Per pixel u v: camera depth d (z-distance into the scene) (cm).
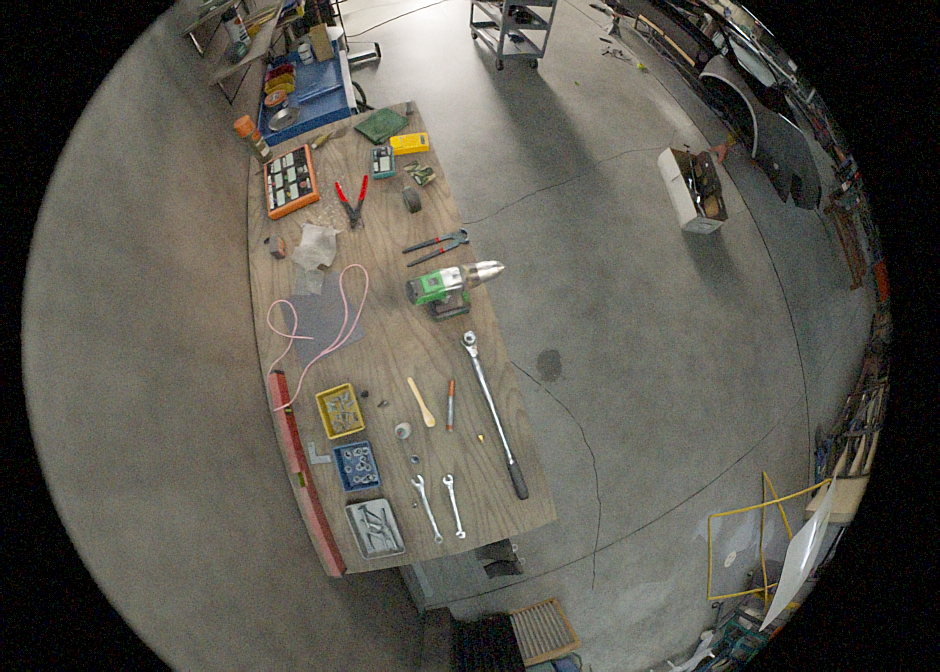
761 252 197.6
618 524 159.1
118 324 34.3
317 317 88.0
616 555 155.0
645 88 229.9
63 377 18.3
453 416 84.0
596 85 224.5
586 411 171.9
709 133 223.3
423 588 150.2
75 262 22.3
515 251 188.4
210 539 41.1
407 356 86.7
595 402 172.9
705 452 166.9
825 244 211.7
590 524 159.4
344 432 82.0
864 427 114.7
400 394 84.8
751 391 174.6
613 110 217.9
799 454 163.4
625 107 220.0
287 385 84.4
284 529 68.2
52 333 16.3
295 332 87.0
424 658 100.7
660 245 192.7
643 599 146.9
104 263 30.7
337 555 73.5
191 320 58.3
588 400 173.0
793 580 60.3
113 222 32.5
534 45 208.1
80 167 17.7
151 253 45.6
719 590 142.7
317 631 55.1
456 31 237.9
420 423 83.5
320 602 64.9
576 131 209.7
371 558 72.3
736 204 205.8
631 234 193.3
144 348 40.8
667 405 172.8
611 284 186.1
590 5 271.3
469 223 191.4
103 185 27.3
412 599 135.8
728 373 177.0
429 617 138.3
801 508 151.4
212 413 58.2
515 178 198.5
